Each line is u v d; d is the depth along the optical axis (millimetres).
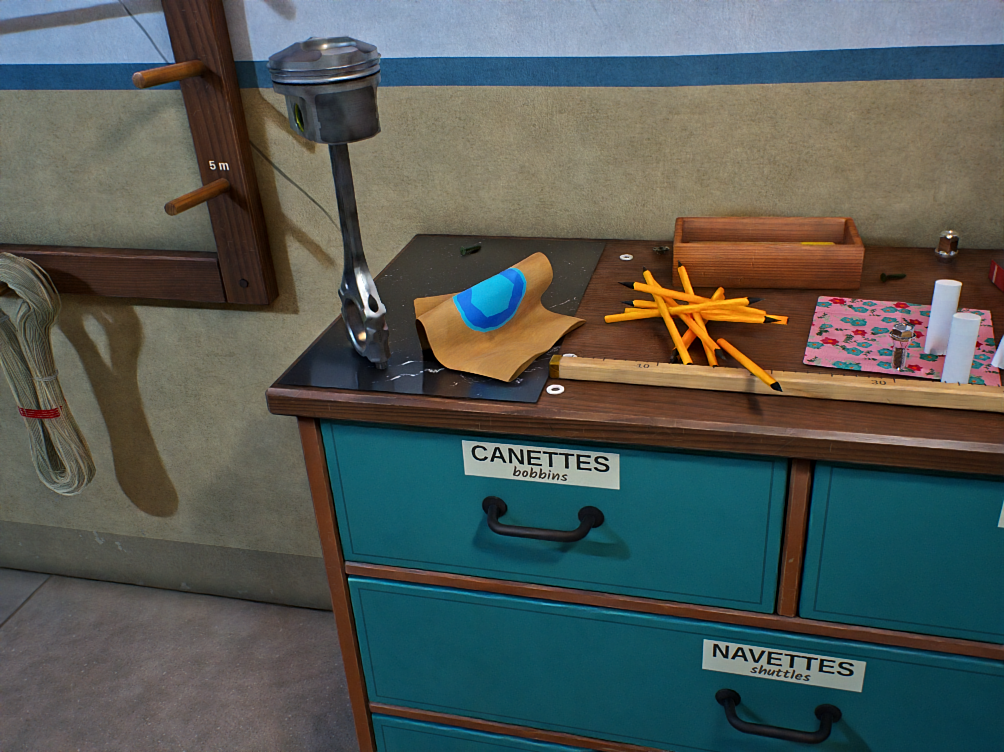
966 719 882
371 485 931
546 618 957
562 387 849
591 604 933
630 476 848
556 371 862
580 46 1103
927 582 822
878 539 814
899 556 817
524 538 914
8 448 1680
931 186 1081
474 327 913
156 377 1514
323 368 912
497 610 969
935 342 853
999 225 1083
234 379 1475
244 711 1479
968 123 1041
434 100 1179
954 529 791
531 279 940
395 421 861
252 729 1446
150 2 1215
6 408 1633
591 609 938
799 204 1127
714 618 902
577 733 1026
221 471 1577
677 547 873
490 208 1228
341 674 1535
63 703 1520
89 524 1723
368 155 1237
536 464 868
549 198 1202
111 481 1655
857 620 860
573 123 1148
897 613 846
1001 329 903
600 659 965
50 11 1256
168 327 1459
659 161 1144
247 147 1259
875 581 835
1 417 1646
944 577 816
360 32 1162
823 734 895
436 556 955
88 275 1402
